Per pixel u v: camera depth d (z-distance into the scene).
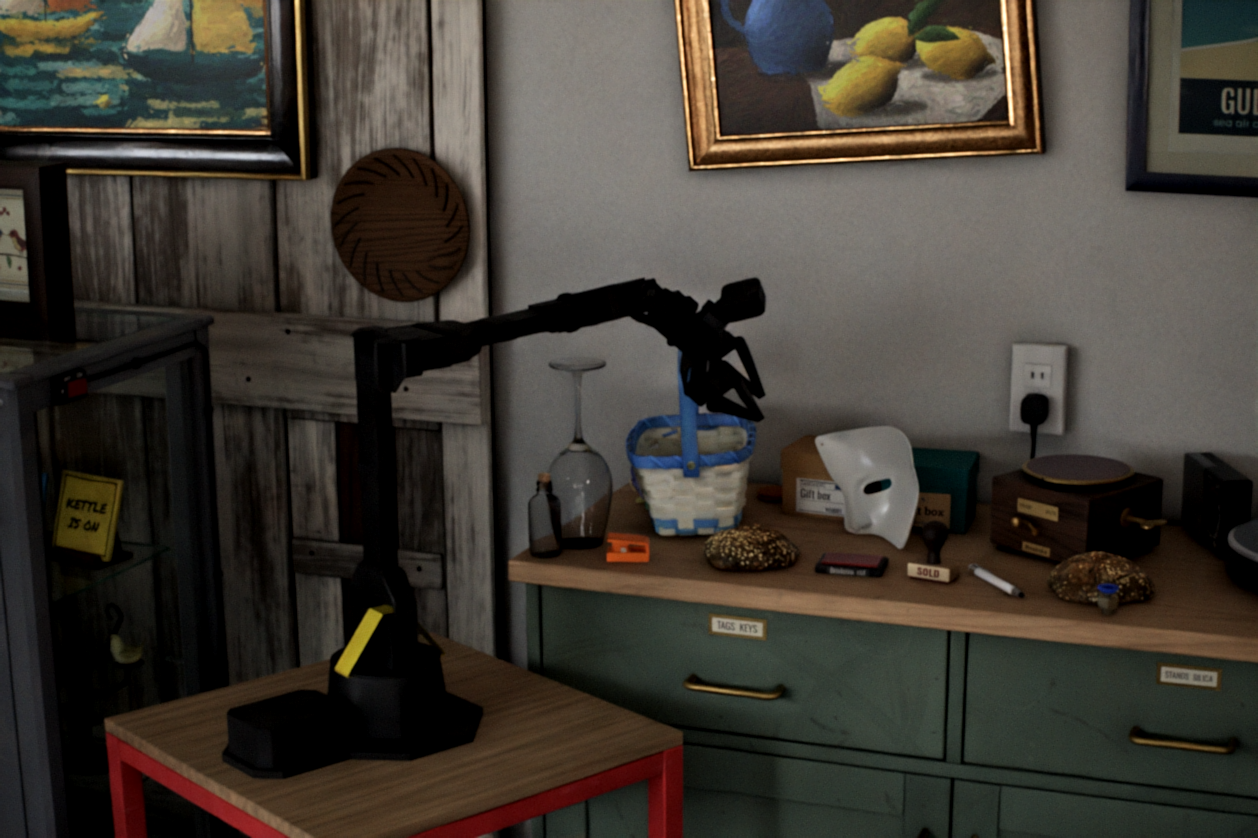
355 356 2.314
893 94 2.746
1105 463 2.595
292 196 3.079
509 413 3.076
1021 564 2.548
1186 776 2.351
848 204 2.818
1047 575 2.503
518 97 2.961
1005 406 2.799
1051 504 2.526
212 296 3.165
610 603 2.574
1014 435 2.803
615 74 2.899
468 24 2.913
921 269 2.801
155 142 3.108
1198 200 2.644
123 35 3.102
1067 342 2.749
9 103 3.206
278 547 3.220
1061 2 2.652
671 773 2.383
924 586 2.470
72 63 3.147
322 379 3.096
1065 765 2.402
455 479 3.080
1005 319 2.773
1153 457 2.739
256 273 3.127
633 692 2.589
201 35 3.052
